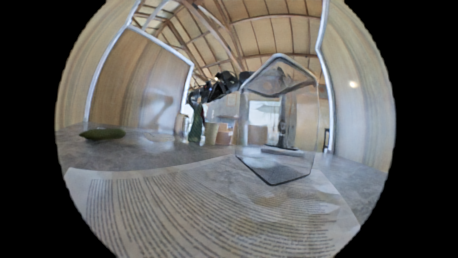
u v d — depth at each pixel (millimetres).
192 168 175
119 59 363
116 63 353
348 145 227
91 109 244
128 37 342
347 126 251
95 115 282
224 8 1674
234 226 56
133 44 417
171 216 55
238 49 2847
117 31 201
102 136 131
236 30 2386
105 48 188
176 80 935
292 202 82
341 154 274
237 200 97
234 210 79
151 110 738
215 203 88
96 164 54
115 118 445
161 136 445
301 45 1962
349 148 215
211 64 3852
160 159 180
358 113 162
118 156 116
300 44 1952
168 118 913
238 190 120
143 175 101
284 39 2088
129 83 510
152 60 639
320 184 106
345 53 152
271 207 80
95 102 270
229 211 77
